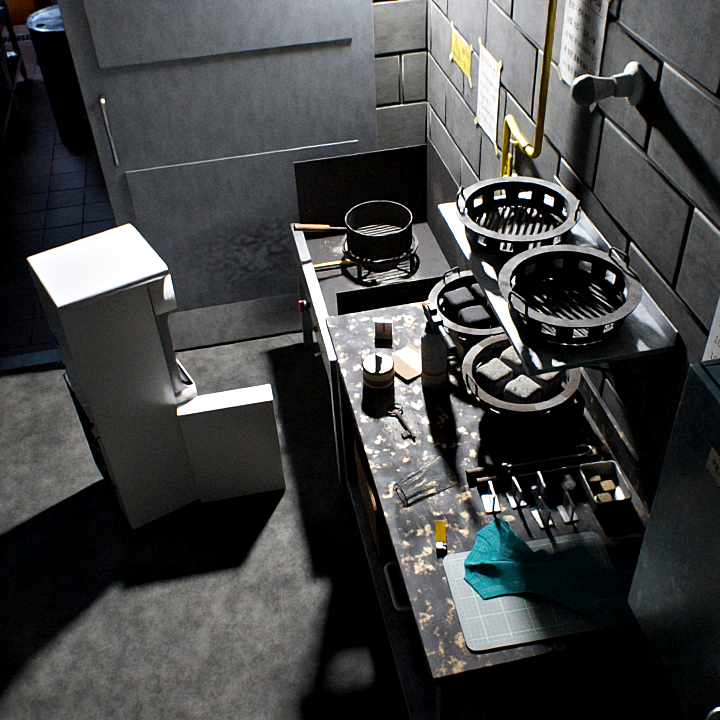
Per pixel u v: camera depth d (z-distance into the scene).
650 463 1.989
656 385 1.892
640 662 2.249
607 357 1.759
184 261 3.561
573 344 1.793
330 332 2.568
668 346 1.776
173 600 2.881
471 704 2.412
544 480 2.104
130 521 3.065
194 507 3.178
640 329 1.820
